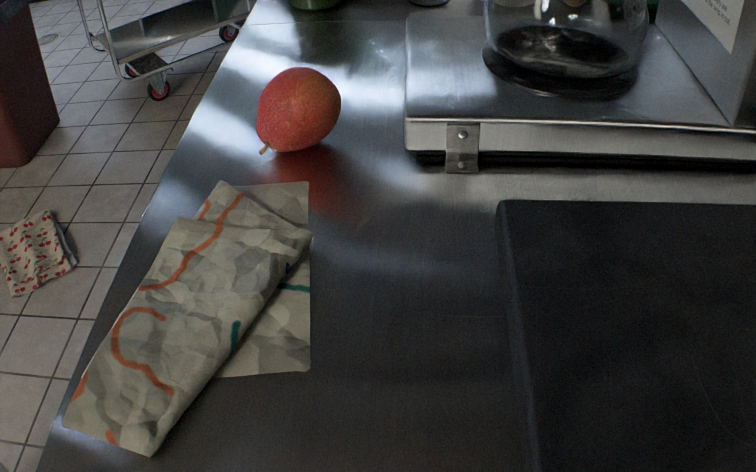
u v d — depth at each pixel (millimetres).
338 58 708
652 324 364
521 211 448
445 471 334
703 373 334
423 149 539
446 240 473
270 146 562
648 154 526
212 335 391
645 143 518
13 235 1874
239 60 720
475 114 518
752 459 289
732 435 302
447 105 530
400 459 341
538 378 341
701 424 309
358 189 523
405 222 490
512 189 515
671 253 409
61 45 3123
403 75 670
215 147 582
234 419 364
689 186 512
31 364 1520
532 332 366
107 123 2423
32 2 3799
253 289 419
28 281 1736
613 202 452
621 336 359
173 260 444
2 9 1924
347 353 398
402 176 534
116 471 337
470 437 349
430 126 523
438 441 348
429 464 338
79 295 1706
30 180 2158
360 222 492
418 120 520
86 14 3460
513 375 371
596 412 322
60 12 3557
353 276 449
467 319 415
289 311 422
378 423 359
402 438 351
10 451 1320
